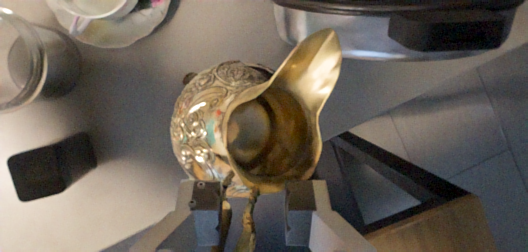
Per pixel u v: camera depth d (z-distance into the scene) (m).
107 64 0.494
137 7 0.482
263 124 0.248
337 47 0.167
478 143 1.476
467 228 0.510
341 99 0.512
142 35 0.480
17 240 0.510
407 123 1.457
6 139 0.497
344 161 1.460
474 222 0.509
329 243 0.148
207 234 0.160
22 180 0.406
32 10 0.484
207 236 0.160
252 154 0.246
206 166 0.196
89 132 0.501
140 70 0.497
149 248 0.138
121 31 0.483
